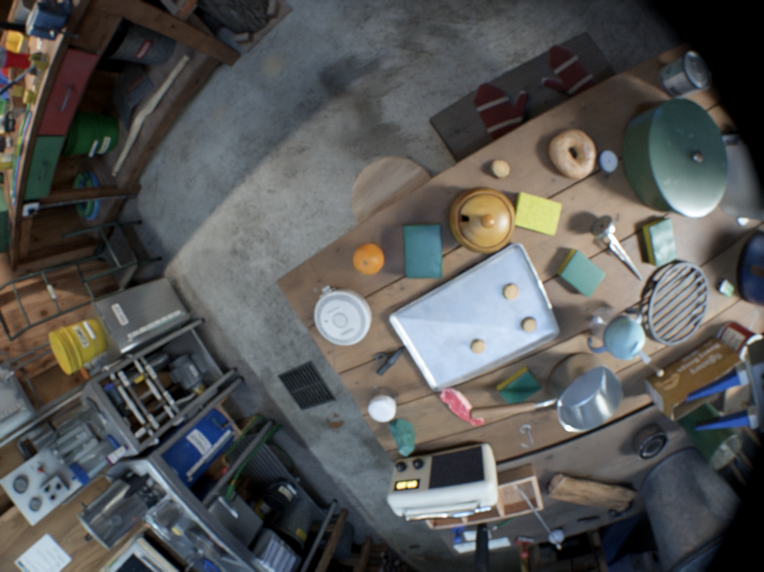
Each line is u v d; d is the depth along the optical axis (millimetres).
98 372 1629
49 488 1035
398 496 581
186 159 1507
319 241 1380
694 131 155
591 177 333
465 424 606
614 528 1143
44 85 605
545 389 497
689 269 275
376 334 620
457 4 703
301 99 1140
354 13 877
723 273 226
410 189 751
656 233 286
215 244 1642
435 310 544
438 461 610
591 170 329
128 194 1691
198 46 939
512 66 741
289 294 673
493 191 378
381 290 580
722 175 147
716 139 133
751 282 166
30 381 1315
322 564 1634
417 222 502
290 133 1227
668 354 339
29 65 543
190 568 1423
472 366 550
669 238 273
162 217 1746
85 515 1040
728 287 217
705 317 272
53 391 1424
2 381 946
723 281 224
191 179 1544
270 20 995
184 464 1464
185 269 1819
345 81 1036
